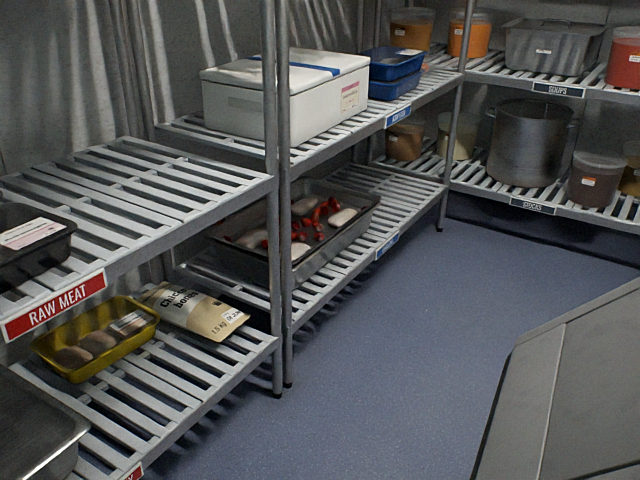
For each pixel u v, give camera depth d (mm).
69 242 895
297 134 1363
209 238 1676
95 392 1267
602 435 490
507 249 2290
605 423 499
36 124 1275
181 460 1378
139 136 1444
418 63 1830
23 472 966
